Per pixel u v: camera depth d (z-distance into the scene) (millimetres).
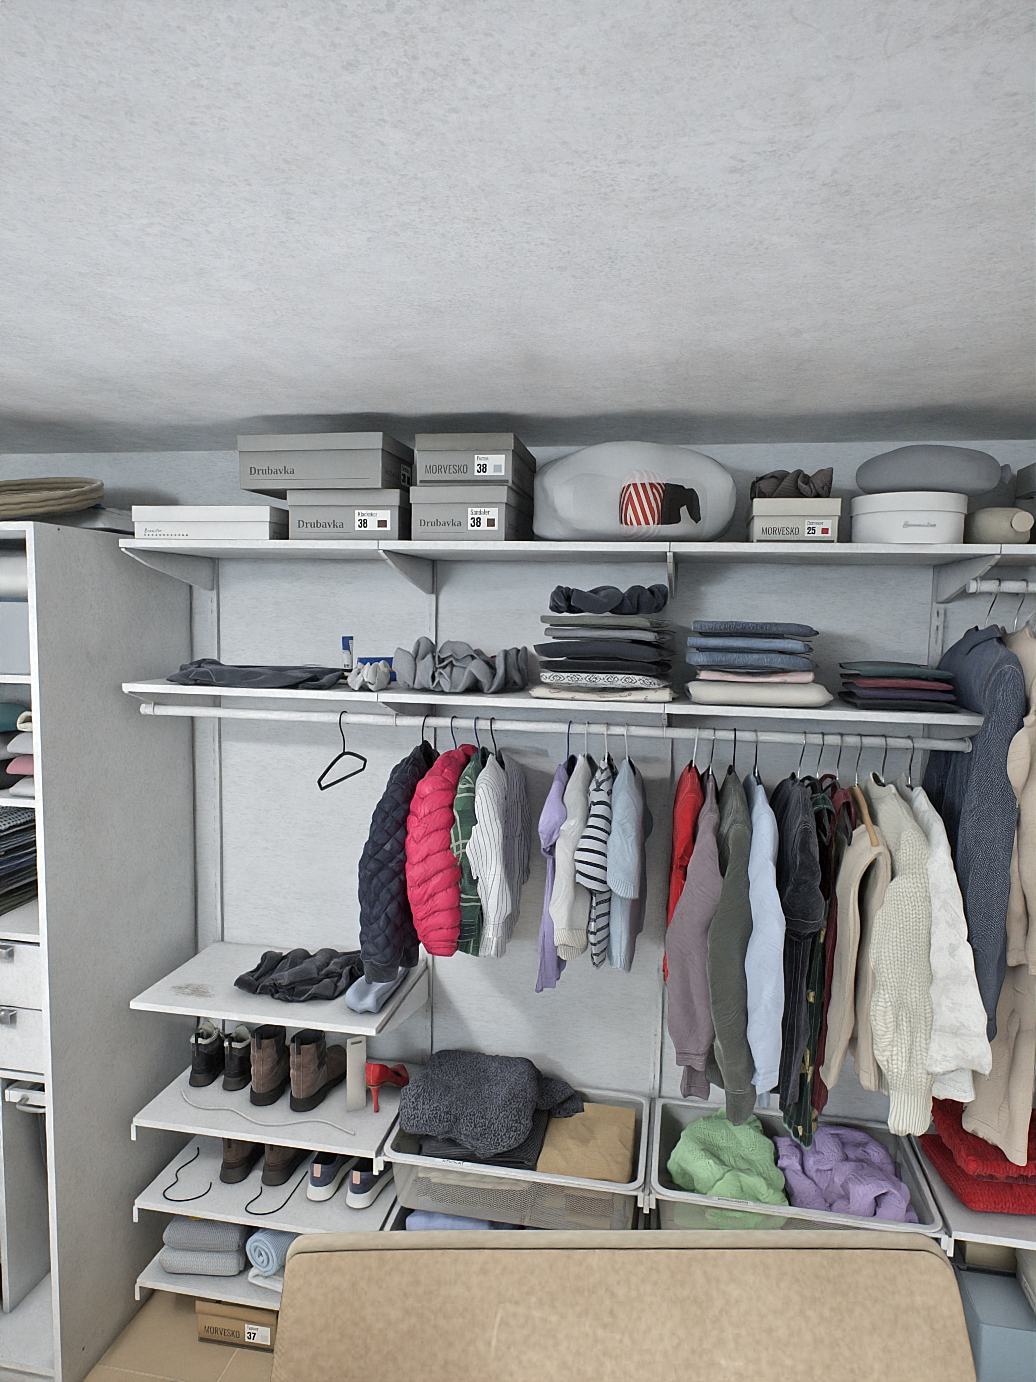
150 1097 2314
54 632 1897
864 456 2077
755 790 1849
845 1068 2216
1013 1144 1642
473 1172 1978
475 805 1839
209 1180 2230
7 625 2007
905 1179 2059
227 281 1129
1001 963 1612
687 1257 1477
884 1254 1492
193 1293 2142
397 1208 2144
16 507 1876
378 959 1819
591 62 664
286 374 1576
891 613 2098
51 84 706
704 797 1842
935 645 2071
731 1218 1899
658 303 1177
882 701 1764
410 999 2225
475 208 909
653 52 651
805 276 1073
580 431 2021
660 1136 2321
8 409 1912
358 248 1017
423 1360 1401
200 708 2129
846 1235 1518
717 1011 1649
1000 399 1650
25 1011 2080
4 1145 2132
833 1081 1758
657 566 2188
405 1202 2207
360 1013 2053
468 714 2312
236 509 1932
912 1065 1618
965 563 1855
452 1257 1466
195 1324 2256
